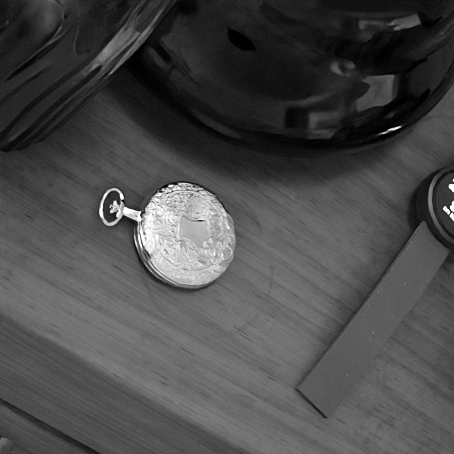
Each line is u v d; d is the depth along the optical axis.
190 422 0.460
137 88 0.484
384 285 0.509
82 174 0.461
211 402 0.465
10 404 0.620
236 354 0.476
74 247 0.451
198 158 0.491
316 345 0.497
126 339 0.453
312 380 0.487
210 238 0.471
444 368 0.531
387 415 0.507
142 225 0.459
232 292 0.483
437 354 0.531
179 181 0.473
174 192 0.469
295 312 0.496
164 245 0.460
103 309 0.451
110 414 0.539
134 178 0.473
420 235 0.524
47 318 0.438
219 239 0.473
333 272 0.512
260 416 0.474
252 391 0.476
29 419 0.624
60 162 0.457
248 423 0.471
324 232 0.515
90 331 0.446
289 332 0.492
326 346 0.500
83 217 0.456
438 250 0.527
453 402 0.529
